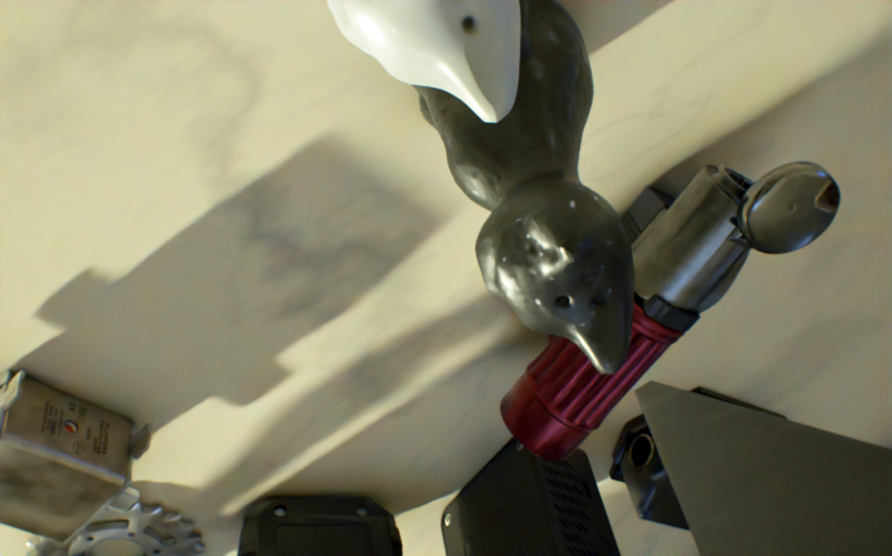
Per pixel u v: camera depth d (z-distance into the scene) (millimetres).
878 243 363
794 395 419
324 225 317
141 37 264
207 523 415
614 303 207
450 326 357
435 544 453
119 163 289
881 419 442
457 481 422
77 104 274
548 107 240
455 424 396
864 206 349
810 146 326
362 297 341
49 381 344
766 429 57
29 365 338
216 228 311
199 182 298
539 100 240
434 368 371
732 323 381
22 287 314
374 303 344
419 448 403
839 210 349
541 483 381
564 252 189
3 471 328
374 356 362
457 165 243
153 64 270
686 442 62
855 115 320
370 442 395
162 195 299
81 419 346
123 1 256
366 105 289
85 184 292
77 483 338
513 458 401
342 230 319
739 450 56
